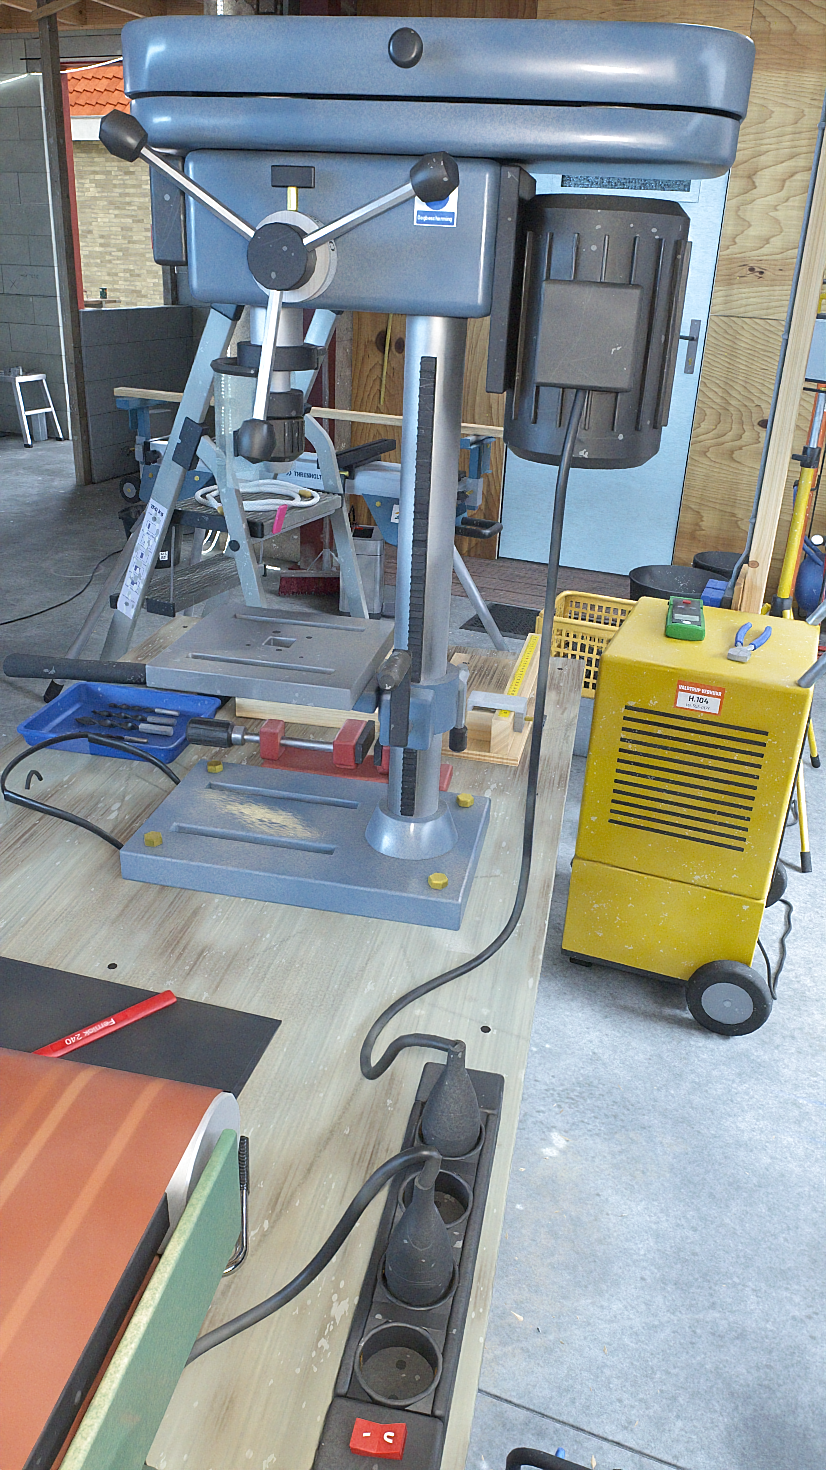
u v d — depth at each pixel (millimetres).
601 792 2007
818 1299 1539
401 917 918
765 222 4176
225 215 693
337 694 849
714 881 1994
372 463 3062
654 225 700
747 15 3921
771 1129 1849
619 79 636
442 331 780
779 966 2279
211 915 918
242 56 670
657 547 4889
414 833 955
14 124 6934
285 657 904
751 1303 1530
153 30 674
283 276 707
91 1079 399
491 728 1204
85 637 3312
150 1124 378
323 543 4802
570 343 709
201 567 2655
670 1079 1954
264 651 914
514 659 1538
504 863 1021
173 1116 382
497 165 703
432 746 936
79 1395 300
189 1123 380
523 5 4179
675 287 729
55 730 1237
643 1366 1433
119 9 6038
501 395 4840
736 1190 1721
